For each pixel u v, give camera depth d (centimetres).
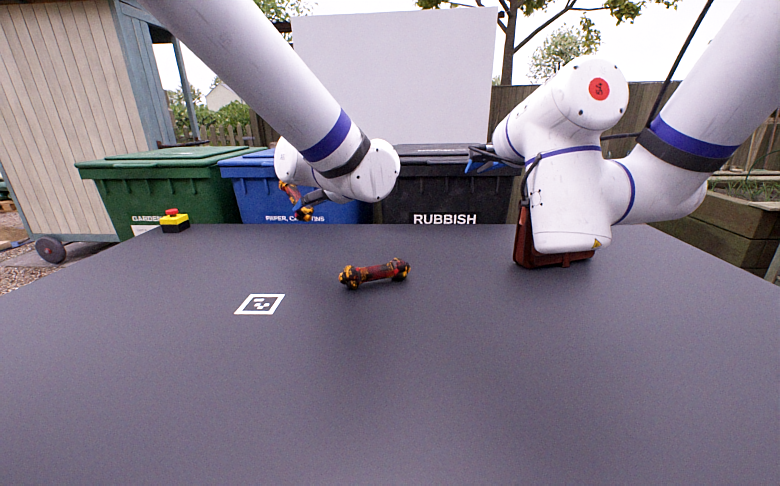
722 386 51.1
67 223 286.9
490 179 131.6
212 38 37.8
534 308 72.4
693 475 38.8
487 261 95.7
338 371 55.7
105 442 44.2
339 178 55.0
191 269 94.6
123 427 46.4
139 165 132.3
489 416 46.9
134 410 49.0
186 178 140.4
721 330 64.0
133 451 43.0
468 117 235.4
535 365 56.1
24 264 295.0
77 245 337.1
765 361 55.9
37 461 42.0
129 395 51.7
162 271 93.7
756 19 33.6
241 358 59.2
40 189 276.7
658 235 112.7
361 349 60.8
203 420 47.2
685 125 41.1
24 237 359.2
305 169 63.3
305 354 59.8
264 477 39.5
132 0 235.9
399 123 241.2
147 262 99.8
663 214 48.7
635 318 68.2
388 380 53.6
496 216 137.7
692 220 252.2
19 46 236.4
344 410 48.3
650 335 63.0
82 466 41.2
